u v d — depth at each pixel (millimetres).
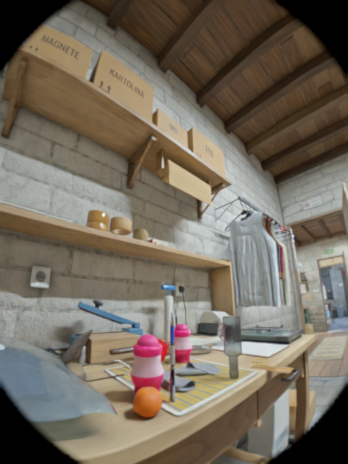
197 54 1674
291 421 1285
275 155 2884
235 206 2092
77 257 882
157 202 1306
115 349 605
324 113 2155
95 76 825
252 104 2088
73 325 805
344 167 2587
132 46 1492
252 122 2370
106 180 1076
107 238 816
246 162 2608
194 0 1282
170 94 1707
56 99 819
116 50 1352
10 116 715
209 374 502
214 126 2174
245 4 1272
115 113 915
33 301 720
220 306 1399
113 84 887
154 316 1099
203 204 1679
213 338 1058
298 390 863
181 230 1415
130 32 1492
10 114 710
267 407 562
